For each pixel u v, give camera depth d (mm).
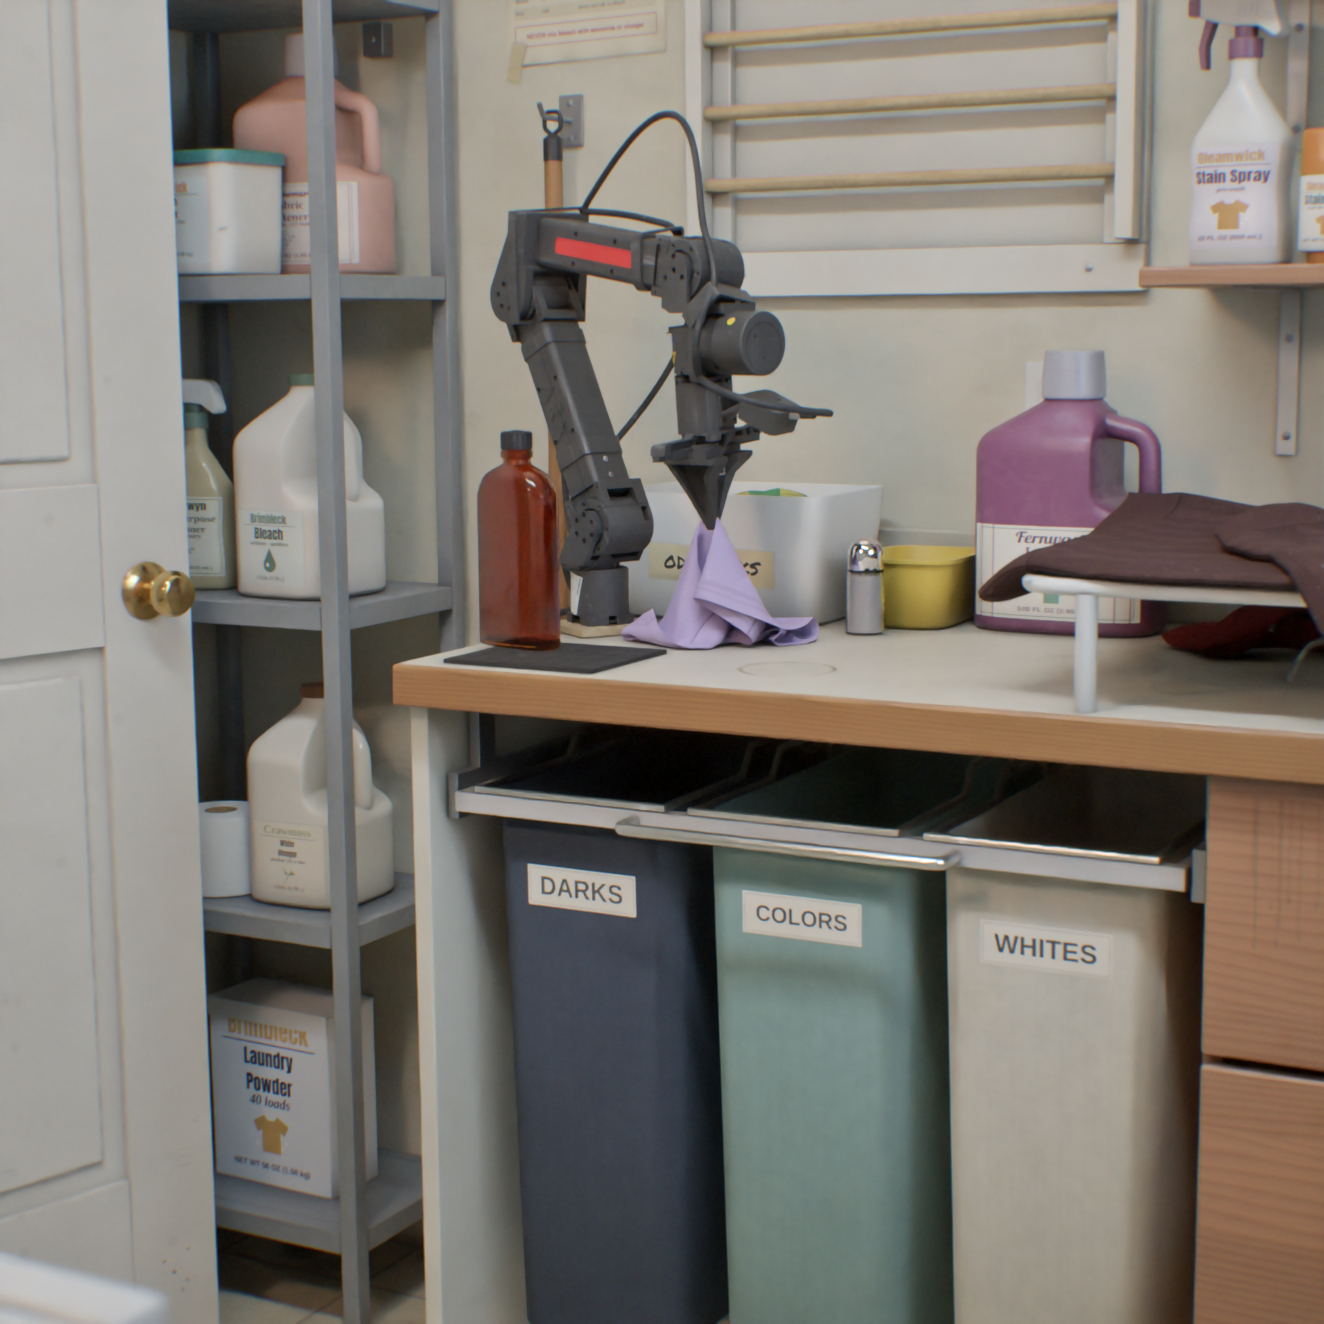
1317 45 2298
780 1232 2159
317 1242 2768
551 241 2359
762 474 2658
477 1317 2362
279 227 2719
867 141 2533
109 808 2561
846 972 2082
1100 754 1859
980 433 2523
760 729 2004
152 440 2546
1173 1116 2022
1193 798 2348
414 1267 2989
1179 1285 2092
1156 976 1954
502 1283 2402
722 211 2615
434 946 2247
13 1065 2498
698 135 2581
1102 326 2442
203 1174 2695
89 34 2440
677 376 2249
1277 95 2323
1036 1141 2017
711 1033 2255
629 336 2717
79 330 2478
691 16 2565
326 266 2566
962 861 1984
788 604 2422
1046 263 2441
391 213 2776
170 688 2596
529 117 2742
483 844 2315
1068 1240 2018
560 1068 2251
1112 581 1859
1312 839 1811
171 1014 2640
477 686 2141
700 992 2225
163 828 2607
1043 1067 2003
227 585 2816
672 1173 2220
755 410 2197
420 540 2900
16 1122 2508
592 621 2371
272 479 2690
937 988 2137
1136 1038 1960
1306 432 2354
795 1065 2122
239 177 2649
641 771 2503
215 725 3067
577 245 2332
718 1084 2279
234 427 3018
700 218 2218
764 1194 2161
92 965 2560
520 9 2725
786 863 2094
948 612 2392
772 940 2113
